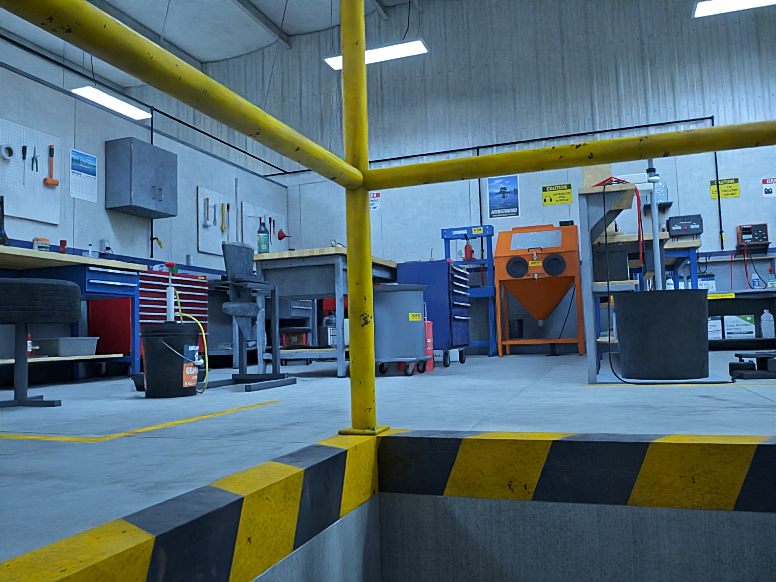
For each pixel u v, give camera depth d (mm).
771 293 6242
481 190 7806
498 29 7855
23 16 516
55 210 4982
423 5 8229
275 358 3802
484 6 7942
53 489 1195
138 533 582
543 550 1007
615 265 3293
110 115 5640
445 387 3232
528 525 1017
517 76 7727
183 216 6560
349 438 1098
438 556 1065
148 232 6039
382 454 1110
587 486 990
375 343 4271
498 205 7719
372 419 1152
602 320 7226
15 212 4634
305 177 8680
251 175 7884
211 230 6974
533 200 7578
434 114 8088
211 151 9238
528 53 7714
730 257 6805
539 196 7556
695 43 7060
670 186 7057
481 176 1113
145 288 5214
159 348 3128
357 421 1148
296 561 817
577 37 7520
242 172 7690
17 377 2898
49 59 4977
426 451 1083
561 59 7571
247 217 7695
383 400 2683
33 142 4814
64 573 482
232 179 7472
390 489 1101
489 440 1047
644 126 7152
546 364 5091
